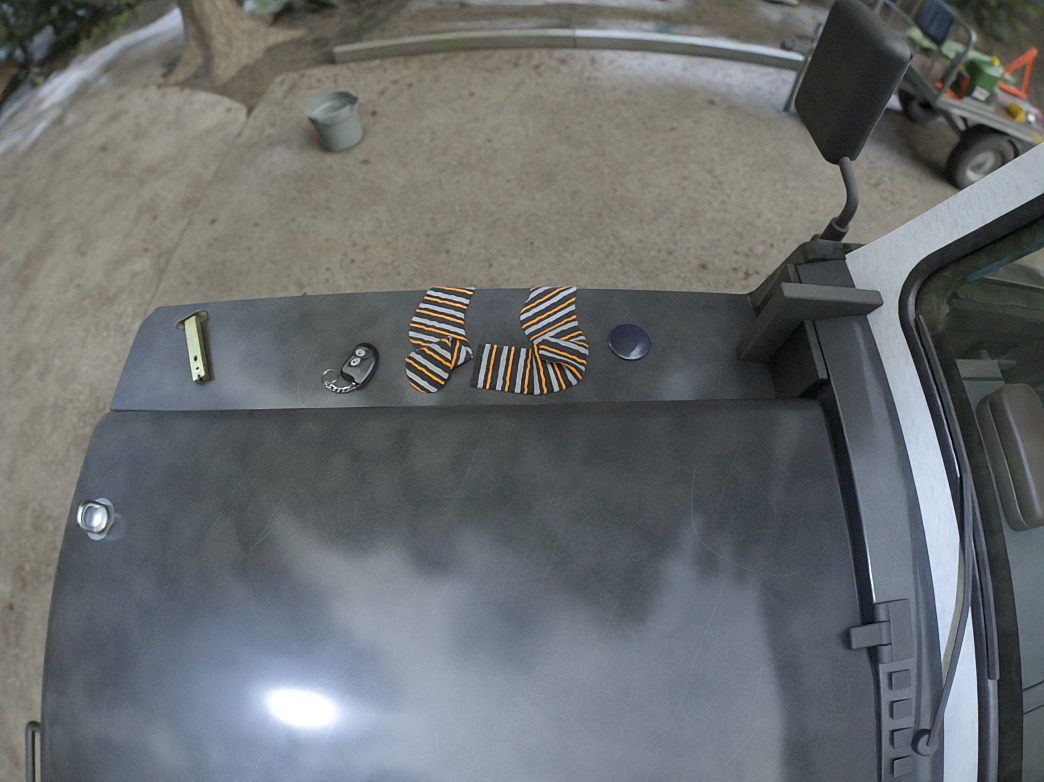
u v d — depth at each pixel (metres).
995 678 0.271
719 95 2.637
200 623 0.425
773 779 0.315
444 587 0.432
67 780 0.337
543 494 0.465
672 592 0.412
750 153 2.373
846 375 0.479
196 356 0.629
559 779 0.337
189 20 2.781
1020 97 1.936
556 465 0.477
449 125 2.494
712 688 0.362
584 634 0.403
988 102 1.753
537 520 0.454
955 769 0.276
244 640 0.414
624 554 0.432
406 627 0.417
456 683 0.385
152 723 0.372
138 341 0.660
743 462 0.460
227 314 0.673
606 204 2.181
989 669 0.281
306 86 2.819
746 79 2.749
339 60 2.903
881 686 0.346
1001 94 1.925
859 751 0.313
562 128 2.454
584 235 2.095
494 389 0.605
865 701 0.333
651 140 2.404
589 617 0.409
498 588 0.428
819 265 0.542
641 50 2.866
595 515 0.451
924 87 1.866
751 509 0.438
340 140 2.367
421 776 0.345
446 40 2.825
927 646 0.344
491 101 2.593
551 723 0.360
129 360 0.645
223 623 0.425
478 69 2.775
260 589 0.440
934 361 0.399
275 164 2.431
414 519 0.464
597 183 2.242
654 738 0.346
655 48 2.841
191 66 3.098
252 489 0.492
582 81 2.680
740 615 0.395
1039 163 0.288
